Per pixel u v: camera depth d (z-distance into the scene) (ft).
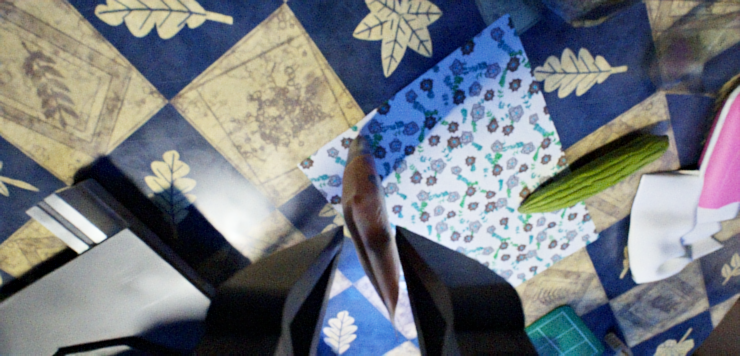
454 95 0.932
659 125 1.059
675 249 1.203
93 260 0.870
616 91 0.988
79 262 0.868
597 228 1.226
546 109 0.984
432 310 0.337
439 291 0.248
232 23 0.791
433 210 1.100
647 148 0.977
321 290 0.356
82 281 0.895
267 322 0.210
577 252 1.270
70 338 0.978
